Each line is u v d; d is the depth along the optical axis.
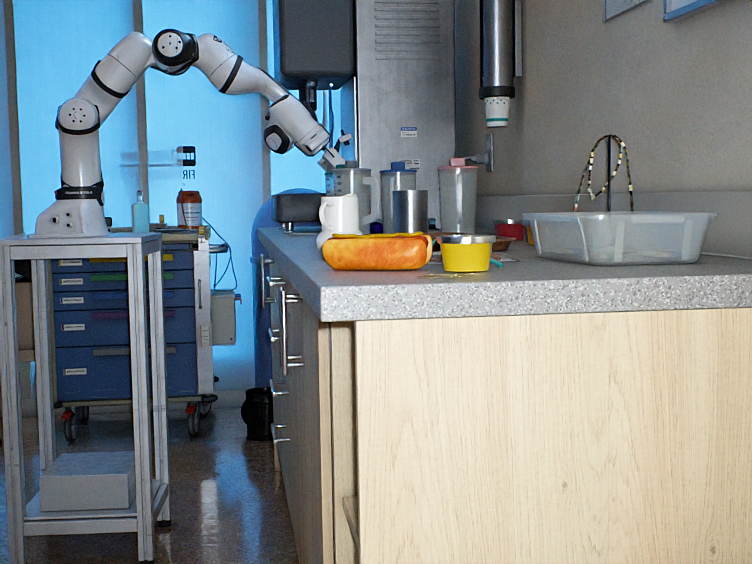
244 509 3.286
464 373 1.152
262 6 4.796
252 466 3.818
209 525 3.130
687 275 1.190
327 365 1.650
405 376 1.142
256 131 4.841
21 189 4.707
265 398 4.202
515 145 2.697
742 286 1.192
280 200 3.042
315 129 2.830
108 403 4.239
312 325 1.758
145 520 2.770
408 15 3.050
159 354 3.077
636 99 1.891
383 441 1.145
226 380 4.915
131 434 4.381
